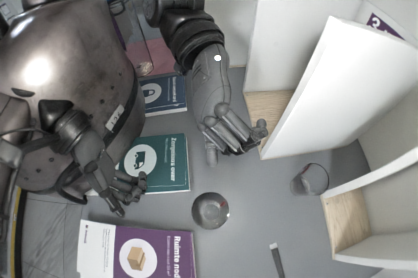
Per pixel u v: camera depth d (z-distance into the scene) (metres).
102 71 0.199
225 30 0.327
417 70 0.097
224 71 0.153
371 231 0.195
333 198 0.239
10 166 0.088
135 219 0.253
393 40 0.076
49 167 0.172
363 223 0.207
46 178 0.178
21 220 0.863
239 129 0.148
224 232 0.238
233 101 0.364
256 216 0.247
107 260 0.206
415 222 0.108
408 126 0.166
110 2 0.240
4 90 0.094
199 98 0.157
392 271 0.146
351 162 0.275
